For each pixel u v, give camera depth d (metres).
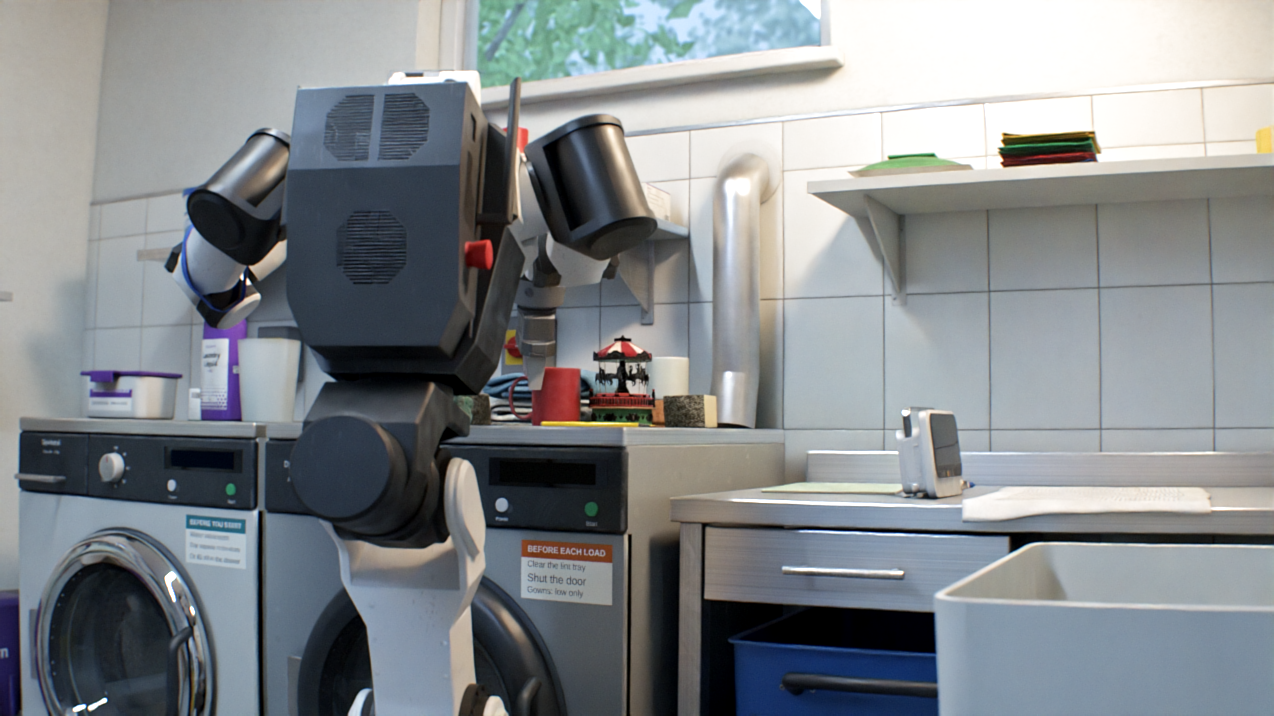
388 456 1.229
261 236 1.491
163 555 2.134
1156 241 2.098
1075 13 2.190
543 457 1.802
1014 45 2.239
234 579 2.071
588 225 1.444
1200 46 2.084
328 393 1.344
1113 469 2.088
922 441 1.758
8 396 3.088
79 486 2.263
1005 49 2.246
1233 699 0.880
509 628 1.774
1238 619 0.881
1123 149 2.133
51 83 3.218
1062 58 2.197
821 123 2.396
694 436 1.959
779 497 1.809
